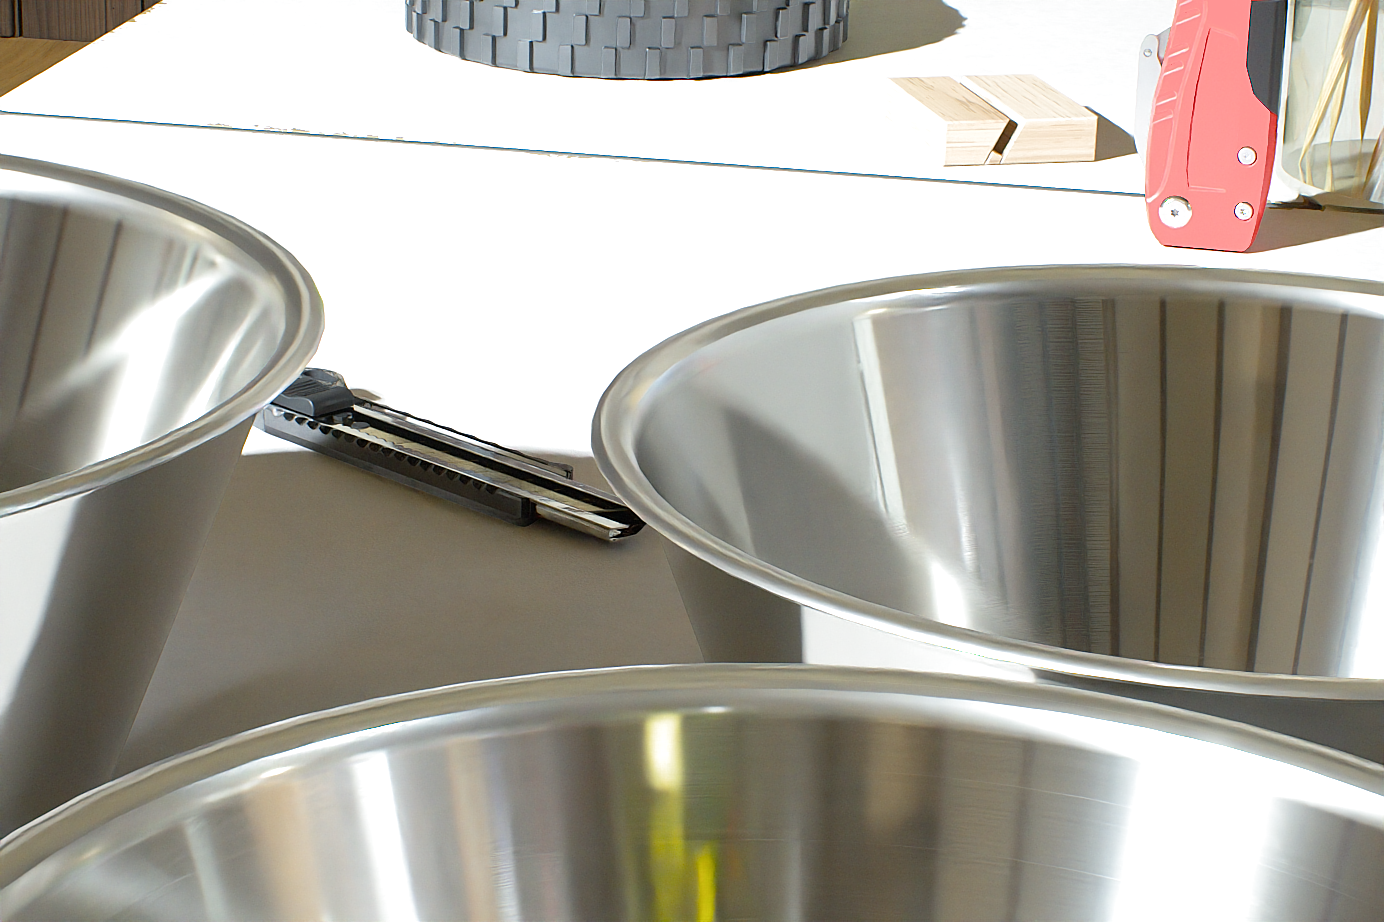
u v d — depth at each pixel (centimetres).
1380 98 135.0
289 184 117.8
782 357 71.6
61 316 74.0
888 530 73.1
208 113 127.1
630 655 79.1
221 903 49.3
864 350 73.1
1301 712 54.3
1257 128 111.5
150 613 62.2
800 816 53.0
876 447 73.1
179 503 60.6
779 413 71.3
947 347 74.1
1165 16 148.6
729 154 123.5
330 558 84.3
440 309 104.4
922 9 148.5
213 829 49.3
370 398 96.2
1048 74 137.3
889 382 73.4
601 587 83.0
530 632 80.2
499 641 79.6
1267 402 75.0
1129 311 75.2
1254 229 112.6
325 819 50.6
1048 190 120.6
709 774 52.9
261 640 79.3
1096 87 135.3
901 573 73.2
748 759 53.0
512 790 52.1
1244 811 51.2
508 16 134.4
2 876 46.0
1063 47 142.1
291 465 90.7
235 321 69.2
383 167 120.4
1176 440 75.2
